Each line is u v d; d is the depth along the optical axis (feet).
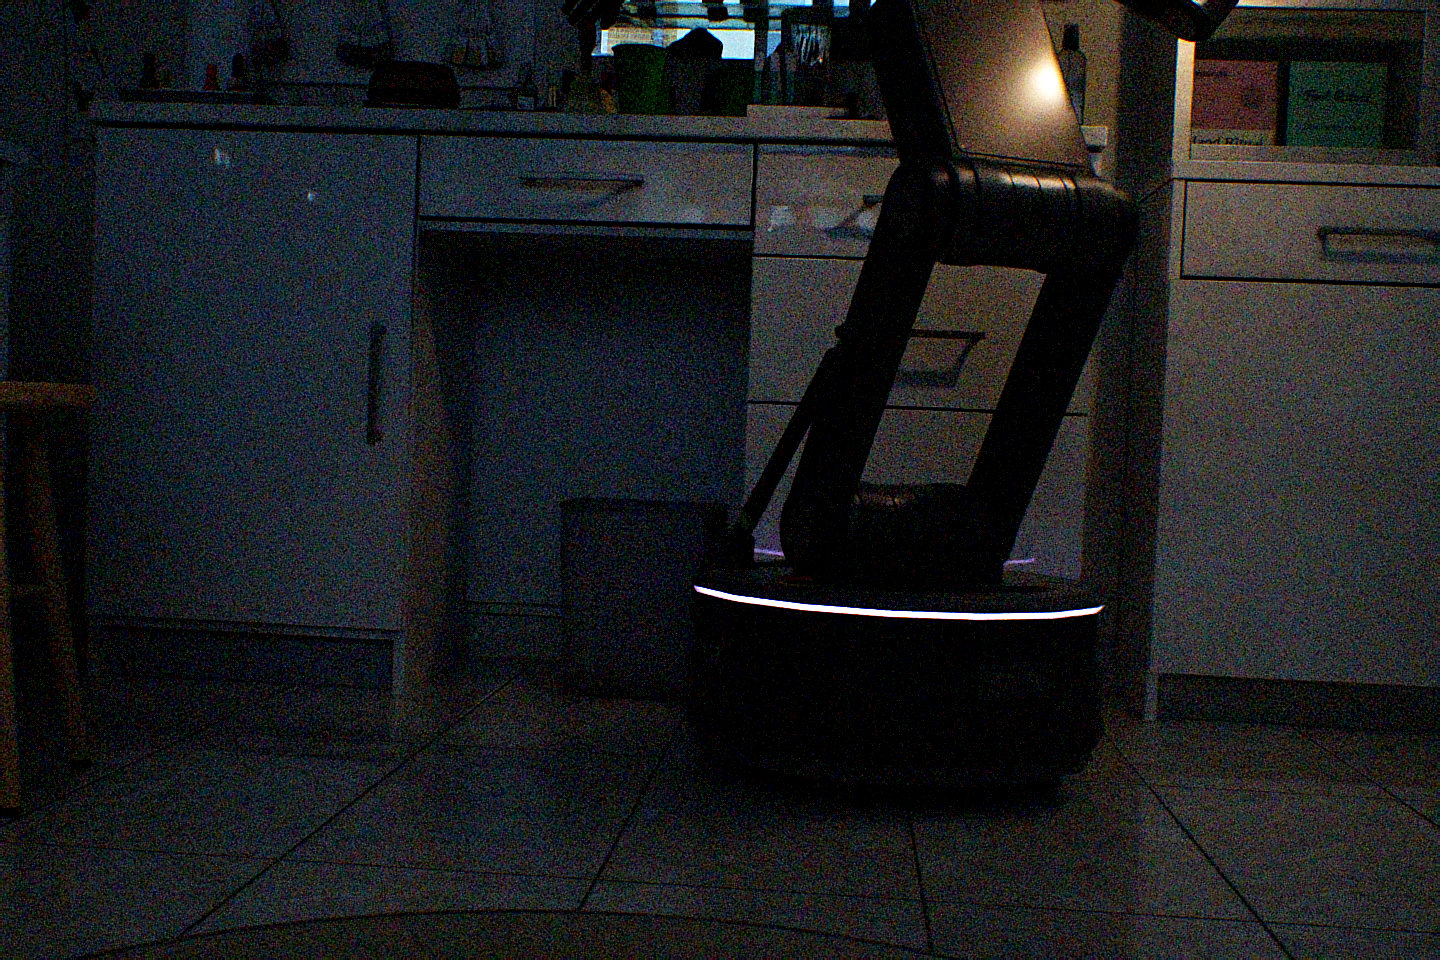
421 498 8.858
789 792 6.752
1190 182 8.626
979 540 7.100
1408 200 8.538
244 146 8.560
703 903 5.169
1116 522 9.743
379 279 8.528
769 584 6.621
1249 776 7.440
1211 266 8.633
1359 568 8.573
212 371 8.621
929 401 8.318
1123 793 6.985
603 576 8.775
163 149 8.596
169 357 8.637
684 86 9.854
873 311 6.472
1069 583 7.184
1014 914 5.186
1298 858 6.020
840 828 6.190
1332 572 8.585
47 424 10.264
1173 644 8.668
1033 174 6.390
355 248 8.532
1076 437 8.264
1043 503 8.290
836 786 6.560
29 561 10.309
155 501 8.674
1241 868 5.848
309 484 8.601
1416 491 8.534
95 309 8.660
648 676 8.779
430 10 9.900
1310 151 8.686
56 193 10.202
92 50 9.291
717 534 7.317
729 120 8.274
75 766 6.670
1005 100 6.540
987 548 7.143
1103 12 9.634
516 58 9.869
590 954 4.592
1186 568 8.647
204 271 8.603
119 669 8.930
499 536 9.993
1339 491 8.566
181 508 8.663
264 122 8.473
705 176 8.367
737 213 8.361
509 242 9.048
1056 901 5.347
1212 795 7.016
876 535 6.883
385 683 8.811
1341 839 6.333
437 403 9.112
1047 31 6.833
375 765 6.944
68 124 10.178
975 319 8.283
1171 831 6.351
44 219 10.214
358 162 8.513
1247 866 5.879
